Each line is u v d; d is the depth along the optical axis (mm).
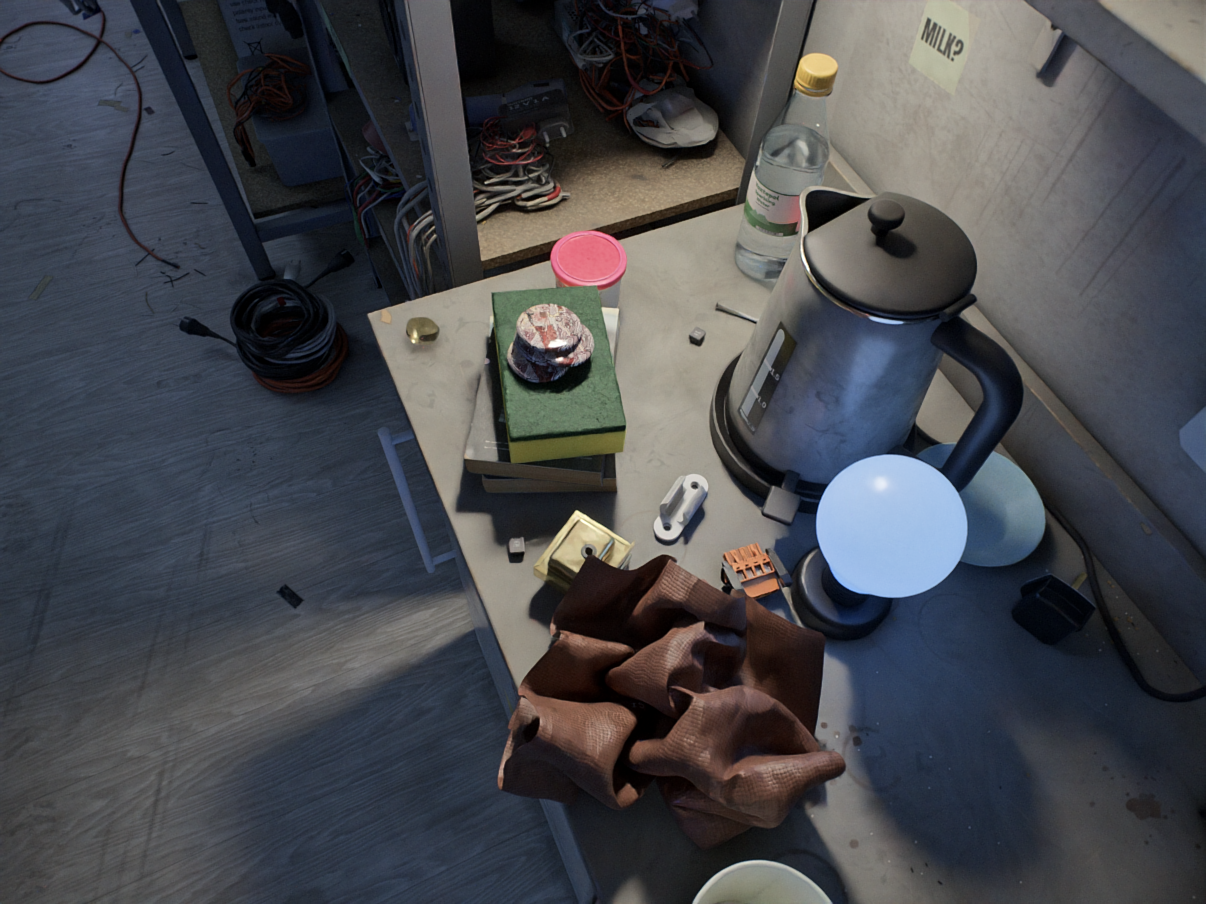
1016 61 615
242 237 1858
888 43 726
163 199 2110
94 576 1571
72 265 1977
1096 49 333
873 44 743
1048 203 630
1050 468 693
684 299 811
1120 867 559
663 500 668
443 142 737
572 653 561
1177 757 600
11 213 2055
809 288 549
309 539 1633
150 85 2344
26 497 1651
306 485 1696
